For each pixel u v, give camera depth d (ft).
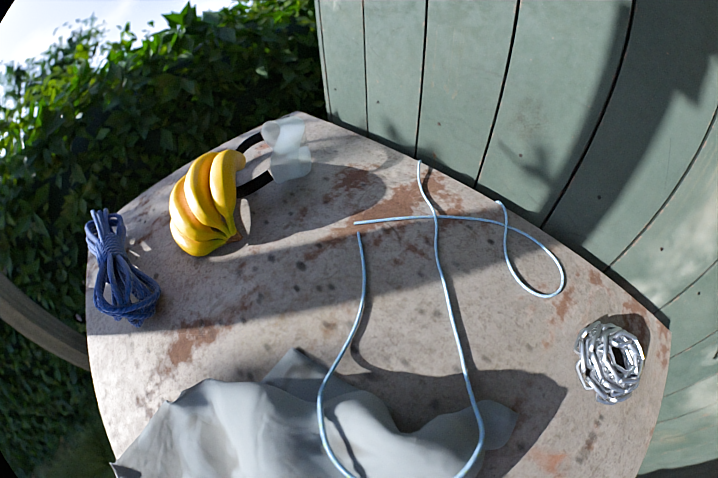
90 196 1.640
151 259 0.922
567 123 0.835
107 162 1.668
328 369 0.658
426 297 0.806
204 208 0.811
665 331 0.563
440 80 1.192
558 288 0.791
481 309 0.766
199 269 0.889
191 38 1.750
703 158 0.344
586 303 0.734
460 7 0.820
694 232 0.488
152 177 2.369
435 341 0.706
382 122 1.727
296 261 0.914
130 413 0.464
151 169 2.190
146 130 1.817
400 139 1.707
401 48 1.211
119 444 0.365
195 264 0.905
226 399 0.469
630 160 0.674
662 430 0.729
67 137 1.139
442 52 1.065
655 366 0.486
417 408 0.577
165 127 2.092
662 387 0.414
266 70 2.403
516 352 0.657
